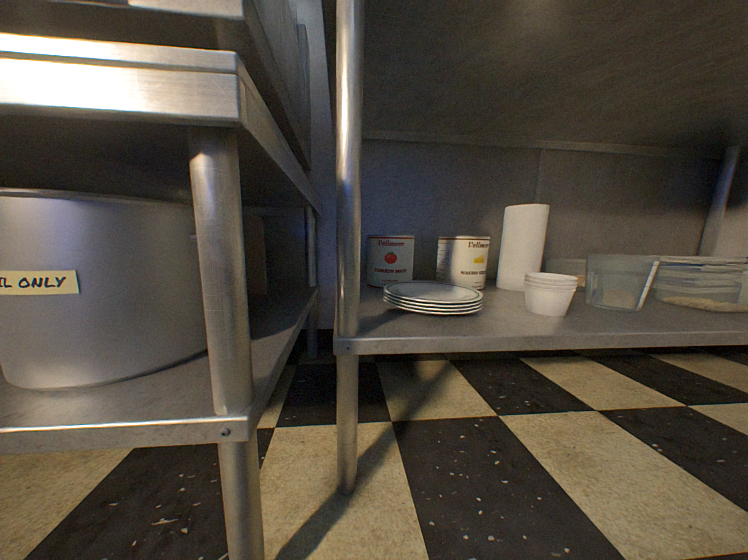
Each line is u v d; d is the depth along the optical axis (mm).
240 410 245
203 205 205
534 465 507
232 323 228
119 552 356
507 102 681
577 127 821
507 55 510
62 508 412
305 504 425
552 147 929
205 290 220
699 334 440
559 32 452
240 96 169
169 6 239
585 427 614
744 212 975
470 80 591
